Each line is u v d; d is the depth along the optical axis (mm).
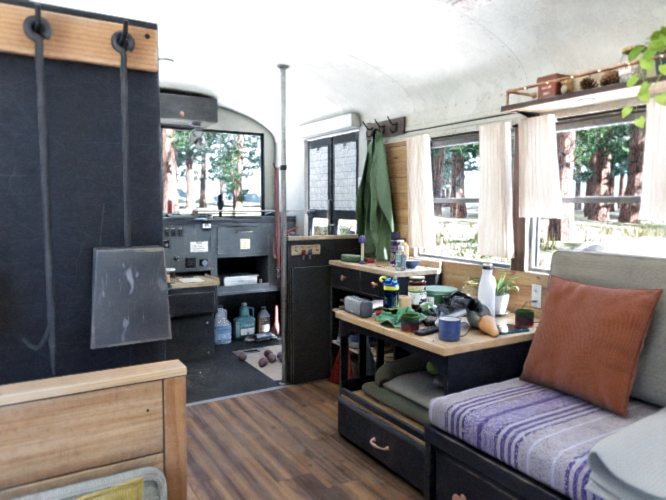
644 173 1931
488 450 1608
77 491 649
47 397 650
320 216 4088
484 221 2601
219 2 2280
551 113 2301
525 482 1492
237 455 2377
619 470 1224
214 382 3335
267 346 4170
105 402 686
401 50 2629
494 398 1808
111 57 784
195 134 4088
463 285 2787
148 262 799
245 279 4246
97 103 793
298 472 2230
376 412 2313
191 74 3532
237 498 2035
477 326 2190
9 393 633
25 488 648
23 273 760
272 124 4477
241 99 4066
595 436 1515
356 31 2512
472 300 2113
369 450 2335
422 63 2698
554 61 2248
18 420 638
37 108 755
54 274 780
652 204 1923
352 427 2447
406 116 3131
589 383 1726
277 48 2869
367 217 3292
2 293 749
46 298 777
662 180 1879
